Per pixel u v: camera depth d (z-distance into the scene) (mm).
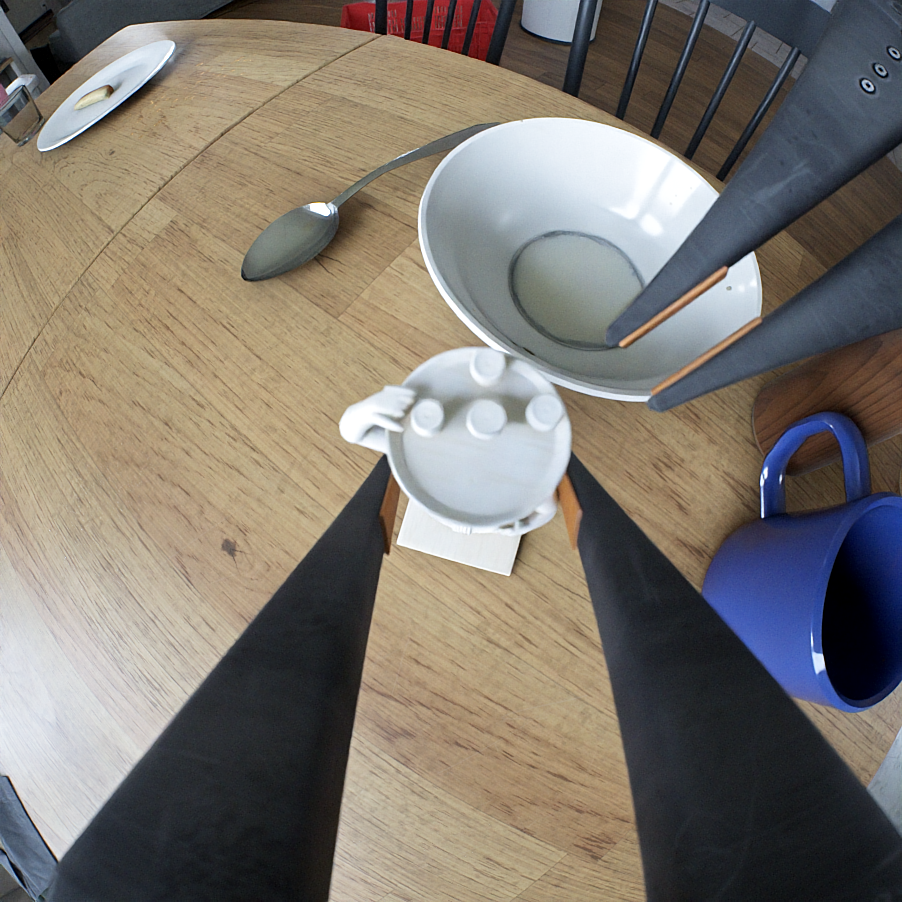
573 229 222
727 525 199
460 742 178
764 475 179
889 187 1300
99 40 1122
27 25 1300
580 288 214
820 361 156
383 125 261
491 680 185
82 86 305
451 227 185
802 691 109
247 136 264
